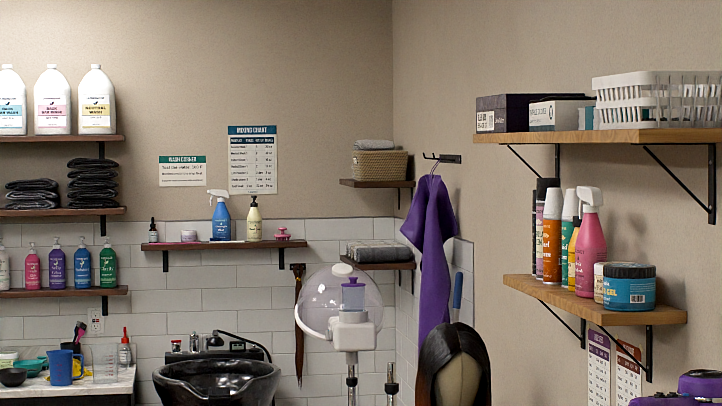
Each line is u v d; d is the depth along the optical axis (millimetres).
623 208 2679
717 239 2212
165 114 5365
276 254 5461
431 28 4656
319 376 5513
